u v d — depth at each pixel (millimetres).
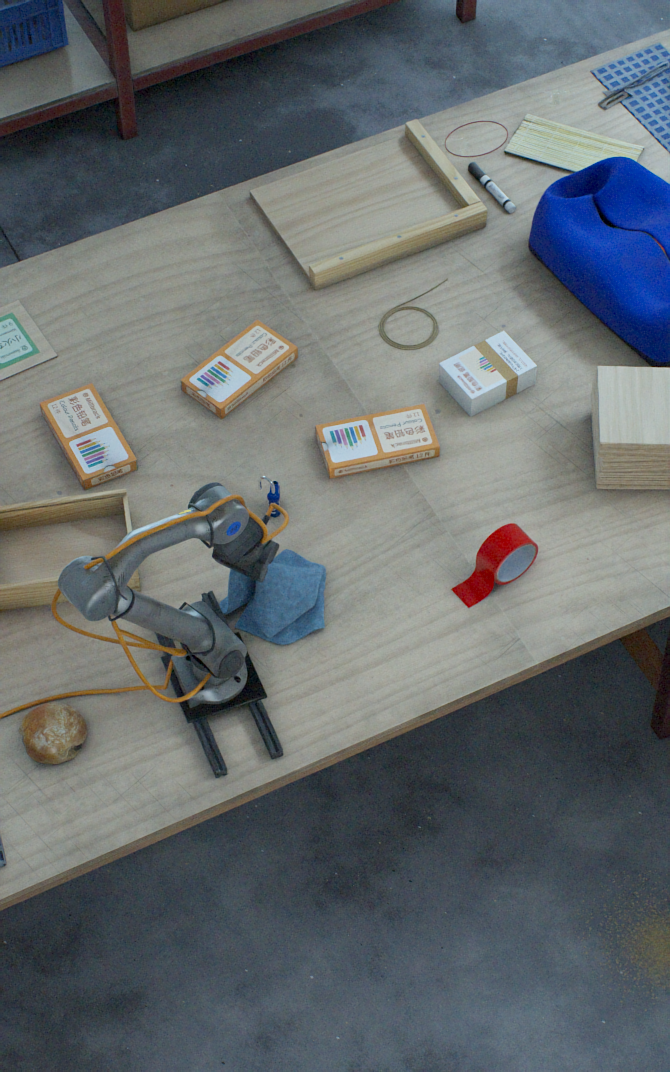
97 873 4118
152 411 3826
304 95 5441
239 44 5295
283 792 4219
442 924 4041
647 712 4317
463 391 3784
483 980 3971
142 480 3731
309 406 3827
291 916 4056
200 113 5407
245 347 3877
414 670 3484
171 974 3988
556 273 3966
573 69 4356
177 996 3962
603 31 5570
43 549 3638
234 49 5299
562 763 4248
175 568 3616
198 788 3358
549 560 3614
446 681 3471
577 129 4237
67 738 3363
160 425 3806
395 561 3617
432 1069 3868
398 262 4038
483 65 5498
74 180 5268
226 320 3956
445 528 3658
